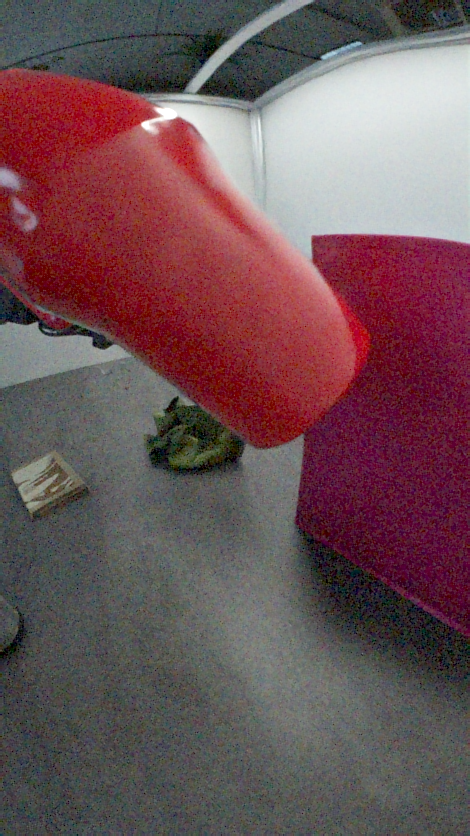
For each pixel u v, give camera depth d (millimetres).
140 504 360
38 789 55
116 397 660
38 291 81
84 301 83
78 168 55
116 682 175
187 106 624
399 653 181
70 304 85
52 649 192
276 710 157
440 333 144
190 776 109
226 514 342
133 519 338
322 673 180
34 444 495
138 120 56
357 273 169
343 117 461
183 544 305
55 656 187
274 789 97
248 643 209
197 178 70
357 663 182
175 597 249
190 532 320
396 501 209
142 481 400
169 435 414
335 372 89
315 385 89
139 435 508
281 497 362
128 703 160
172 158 64
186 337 84
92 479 405
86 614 228
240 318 81
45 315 151
